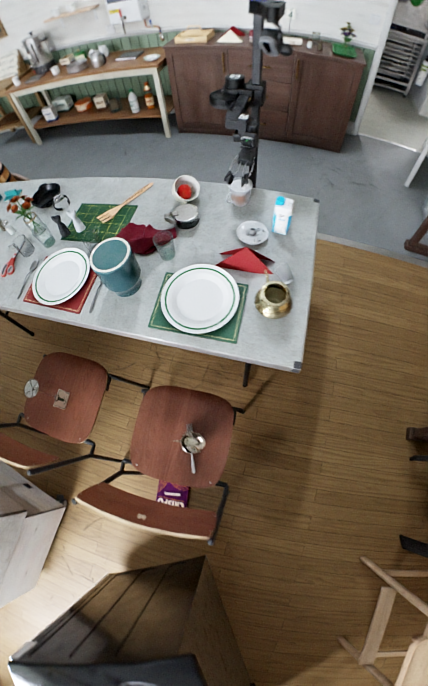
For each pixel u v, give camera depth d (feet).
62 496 4.564
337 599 3.951
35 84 6.123
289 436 4.984
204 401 3.795
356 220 6.521
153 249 3.402
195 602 2.689
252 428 5.064
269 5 1.907
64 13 4.937
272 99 6.358
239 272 3.284
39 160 8.246
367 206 6.684
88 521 4.600
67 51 6.354
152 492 4.763
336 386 5.228
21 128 9.460
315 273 6.036
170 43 5.391
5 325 6.024
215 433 3.648
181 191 3.496
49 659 1.637
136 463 3.554
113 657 1.697
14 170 8.228
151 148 7.847
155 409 3.780
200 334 3.038
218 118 7.302
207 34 5.144
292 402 5.178
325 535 4.372
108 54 6.288
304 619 3.868
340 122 6.474
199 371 5.447
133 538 4.494
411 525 4.279
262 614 3.953
